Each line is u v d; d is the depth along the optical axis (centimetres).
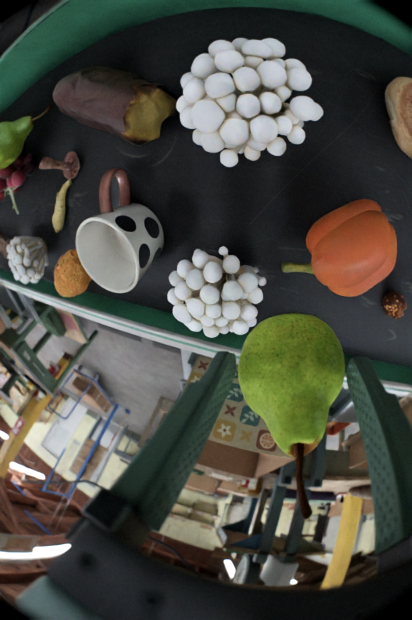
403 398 41.8
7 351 124.1
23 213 30.3
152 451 6.0
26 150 20.8
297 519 55.1
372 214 11.6
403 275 17.3
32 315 131.4
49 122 17.4
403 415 5.0
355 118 10.4
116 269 26.3
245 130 10.1
